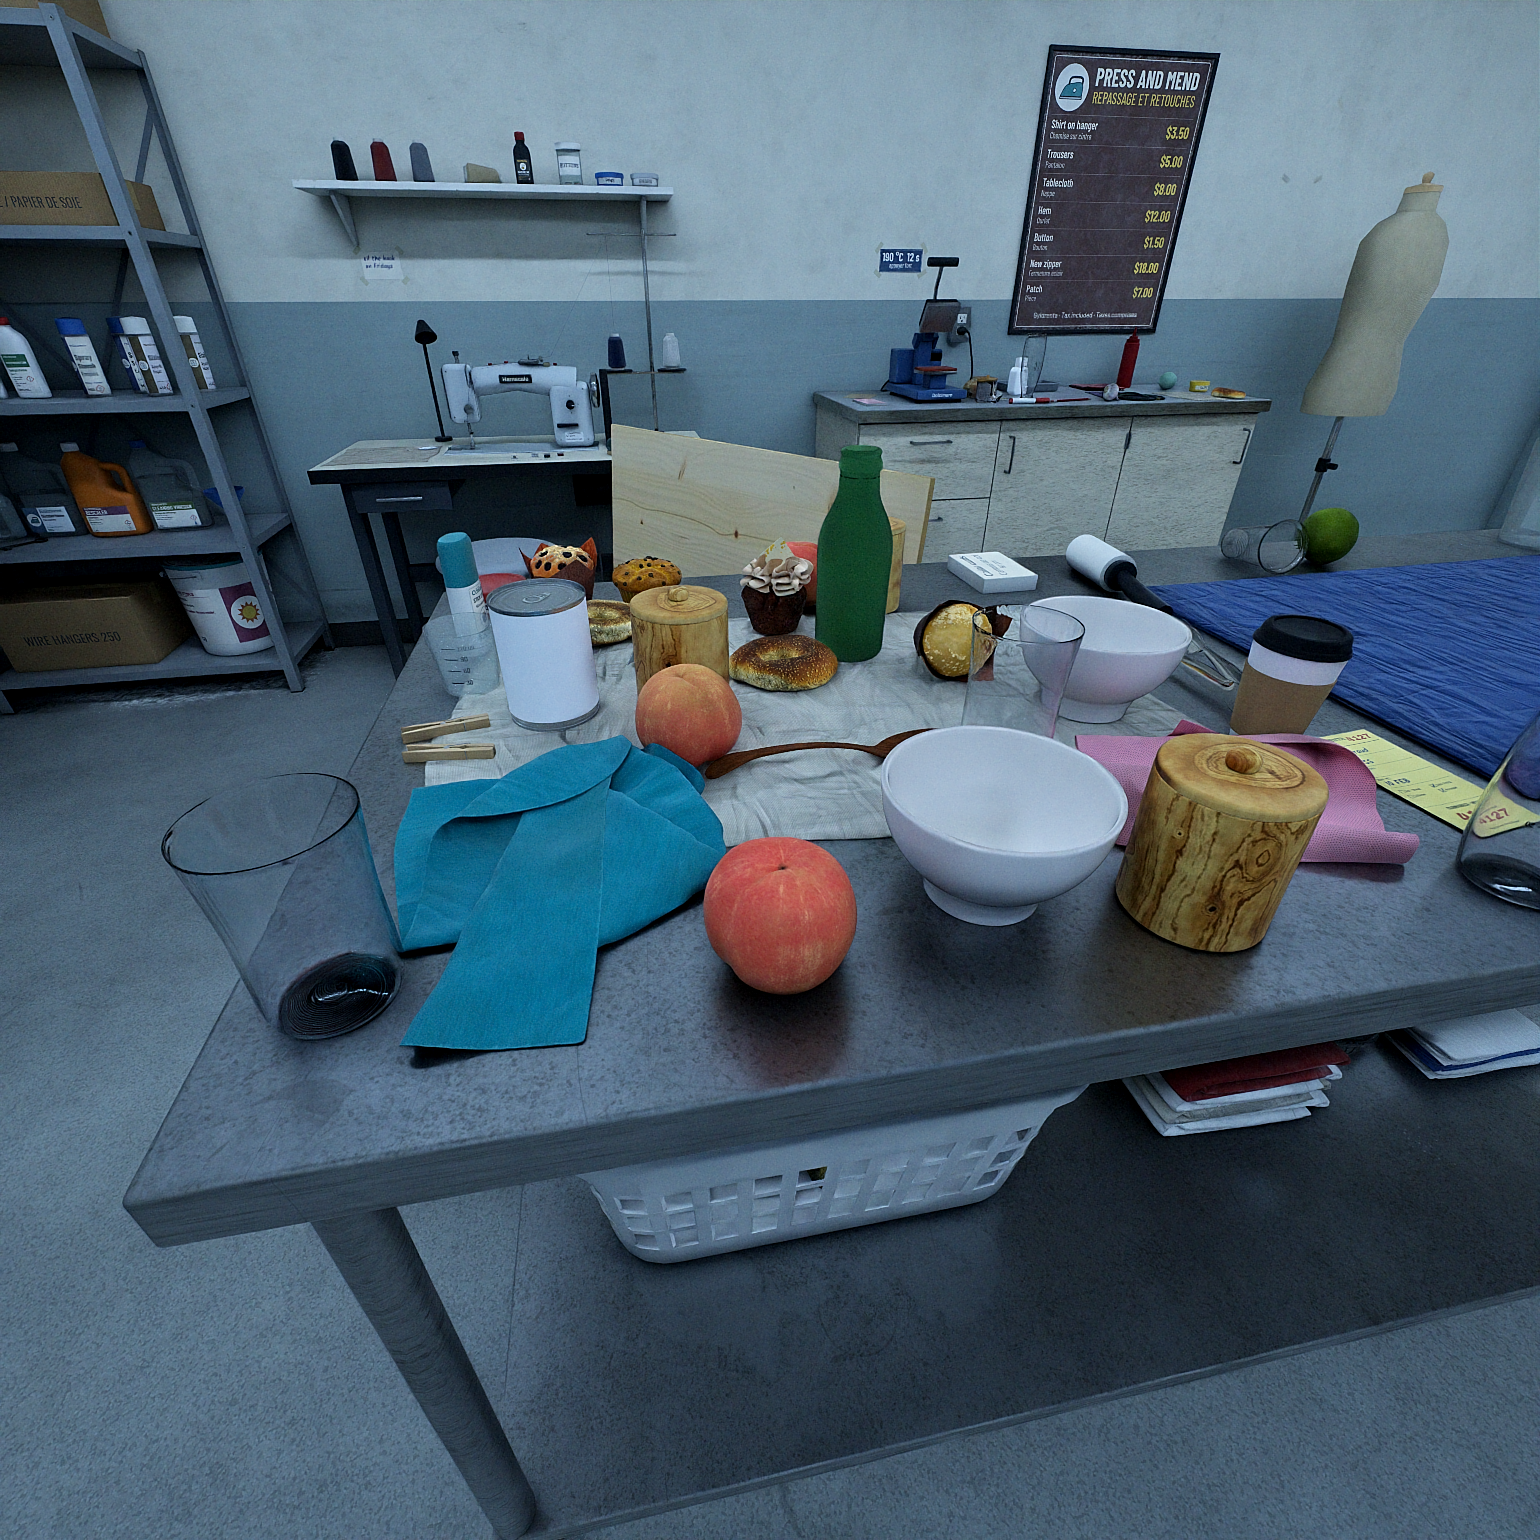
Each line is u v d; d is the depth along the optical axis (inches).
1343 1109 41.23
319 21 85.17
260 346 99.45
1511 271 124.53
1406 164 113.27
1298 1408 37.83
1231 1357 31.59
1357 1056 44.11
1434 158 113.55
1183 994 16.18
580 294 102.89
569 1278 34.21
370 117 90.01
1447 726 25.82
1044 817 19.29
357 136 90.67
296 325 99.00
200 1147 13.31
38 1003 59.87
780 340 110.21
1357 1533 34.00
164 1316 41.39
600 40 90.19
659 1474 28.49
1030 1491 35.23
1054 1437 36.90
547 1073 14.57
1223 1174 38.19
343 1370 39.28
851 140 99.56
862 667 30.51
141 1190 12.67
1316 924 17.98
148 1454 36.44
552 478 114.23
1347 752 22.32
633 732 25.97
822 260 105.98
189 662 104.75
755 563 32.14
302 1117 13.79
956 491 103.43
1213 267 115.82
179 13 82.93
